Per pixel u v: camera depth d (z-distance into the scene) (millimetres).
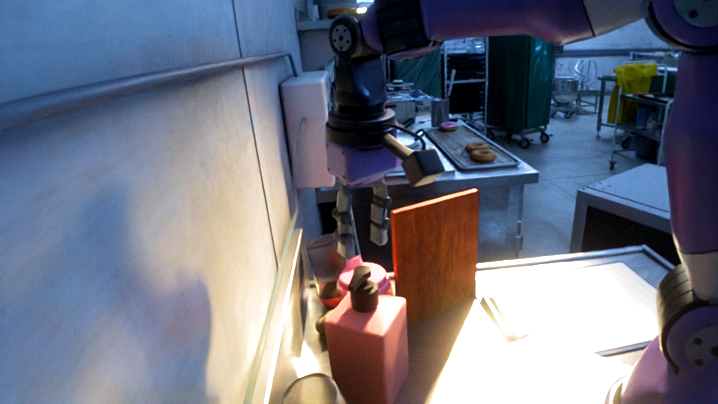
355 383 493
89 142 181
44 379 136
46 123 152
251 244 461
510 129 5464
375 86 364
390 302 498
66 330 153
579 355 535
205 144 341
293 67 864
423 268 622
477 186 1311
